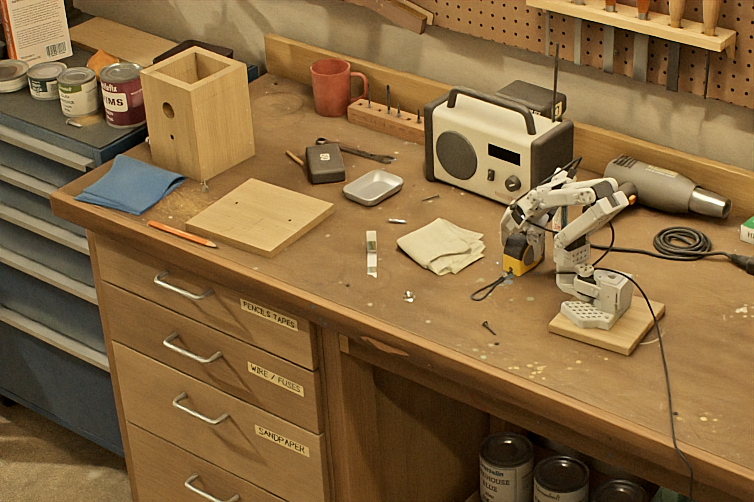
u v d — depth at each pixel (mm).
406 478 3004
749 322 2401
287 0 3192
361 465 2778
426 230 2635
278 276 2580
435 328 2428
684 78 2612
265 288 2575
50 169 3105
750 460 2122
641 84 2730
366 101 3046
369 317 2464
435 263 2566
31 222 3208
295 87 3194
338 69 3088
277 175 2877
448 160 2769
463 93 2707
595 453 2330
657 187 2659
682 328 2396
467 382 2364
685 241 2601
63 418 3536
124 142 3016
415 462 3014
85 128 3049
